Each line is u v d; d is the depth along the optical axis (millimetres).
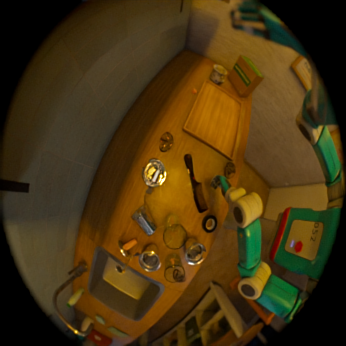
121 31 138
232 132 459
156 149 434
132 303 447
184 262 393
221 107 470
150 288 476
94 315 284
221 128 456
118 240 387
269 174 1182
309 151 376
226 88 499
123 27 130
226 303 722
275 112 510
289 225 166
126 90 353
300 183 709
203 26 307
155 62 396
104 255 465
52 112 116
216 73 429
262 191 1397
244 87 426
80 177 316
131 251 385
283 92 328
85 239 371
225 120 463
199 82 488
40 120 89
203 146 447
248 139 1012
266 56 238
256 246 165
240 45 303
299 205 663
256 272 153
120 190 409
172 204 416
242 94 472
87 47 99
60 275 206
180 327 937
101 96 254
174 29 296
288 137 547
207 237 410
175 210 414
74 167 269
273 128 640
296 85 192
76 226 352
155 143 436
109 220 393
